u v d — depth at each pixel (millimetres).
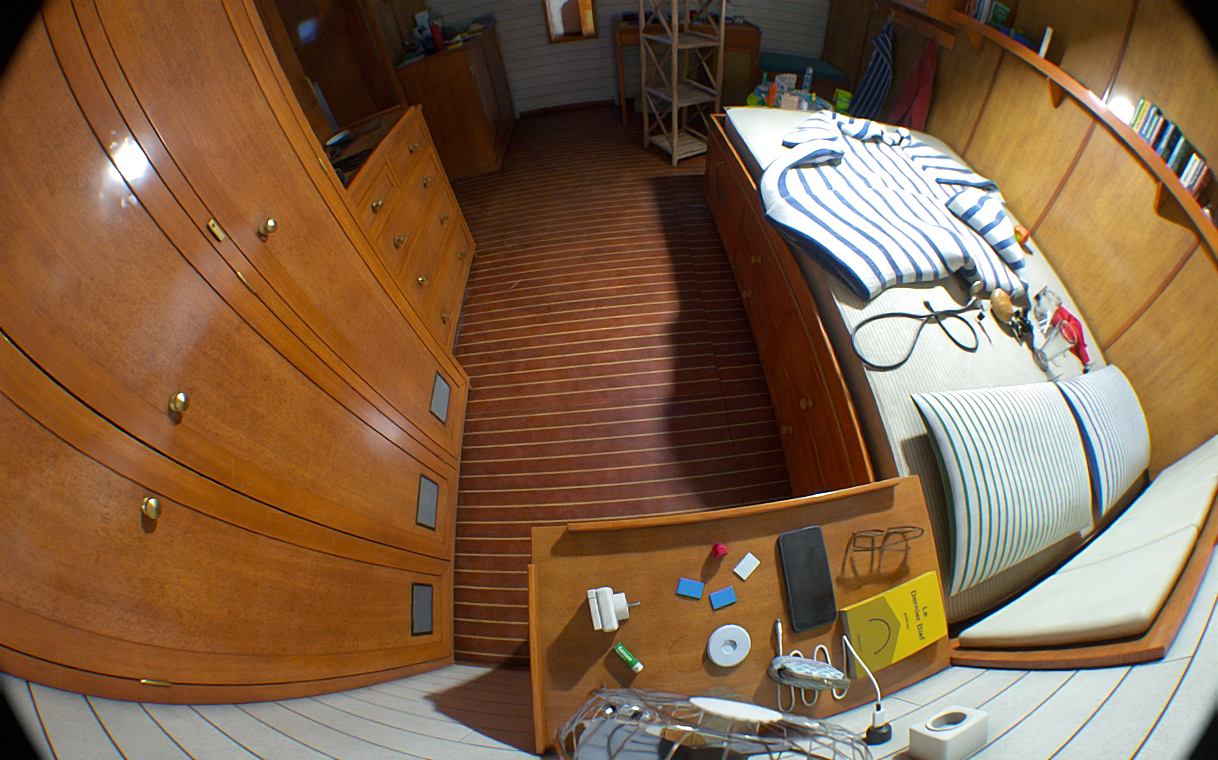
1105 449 458
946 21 900
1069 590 272
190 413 333
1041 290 773
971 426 553
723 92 2304
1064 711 98
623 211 1987
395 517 857
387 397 889
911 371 740
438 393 1190
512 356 1576
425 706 528
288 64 815
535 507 1268
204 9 172
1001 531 449
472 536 1228
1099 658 109
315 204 611
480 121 2009
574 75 2510
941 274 845
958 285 858
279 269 524
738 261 1526
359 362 781
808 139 1155
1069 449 463
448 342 1496
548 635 480
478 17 1971
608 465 1323
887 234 893
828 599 459
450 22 1959
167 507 266
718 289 1667
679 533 542
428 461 1067
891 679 383
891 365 749
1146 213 346
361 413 775
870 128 1164
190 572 277
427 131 1265
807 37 2120
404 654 735
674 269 1744
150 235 242
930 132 1473
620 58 2079
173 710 139
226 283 401
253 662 325
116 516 178
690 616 481
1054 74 473
